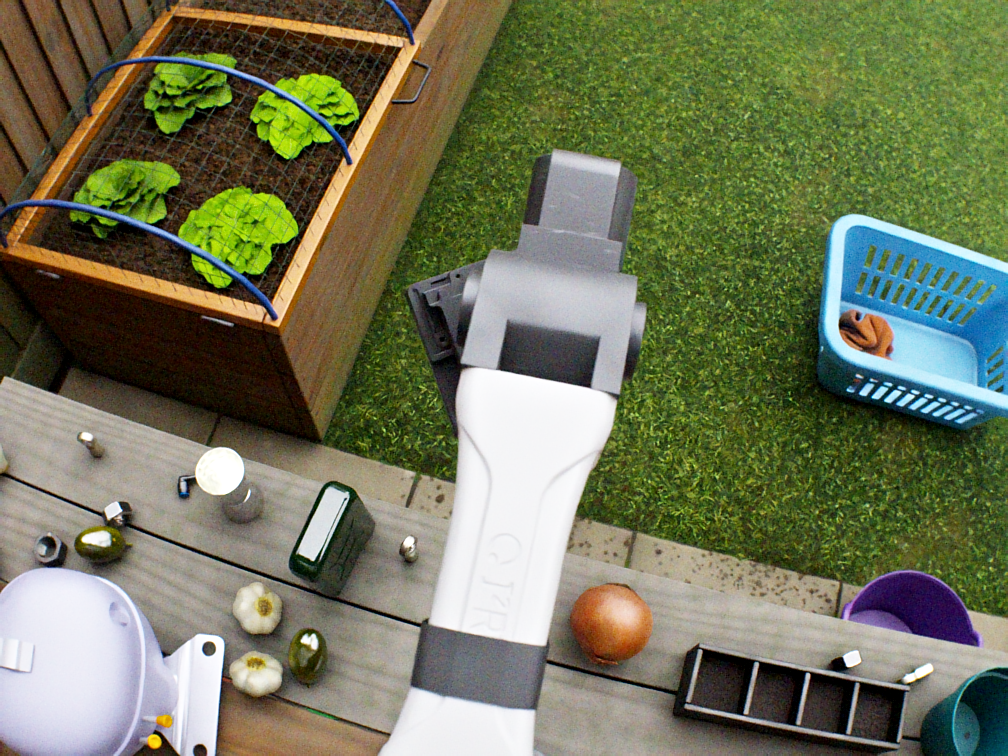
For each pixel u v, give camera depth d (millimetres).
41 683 605
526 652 325
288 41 1782
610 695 781
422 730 316
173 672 759
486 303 370
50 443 876
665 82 2310
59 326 1676
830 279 1728
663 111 2258
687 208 2108
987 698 740
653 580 833
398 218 1922
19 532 828
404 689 779
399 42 1681
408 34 1651
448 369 563
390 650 795
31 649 612
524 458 350
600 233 429
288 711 763
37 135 1562
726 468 1800
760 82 2333
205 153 1631
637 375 1893
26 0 1371
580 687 784
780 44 2418
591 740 761
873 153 2231
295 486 867
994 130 2316
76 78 1627
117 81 1633
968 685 728
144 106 1696
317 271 1497
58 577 656
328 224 1474
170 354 1616
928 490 1783
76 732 601
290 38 1723
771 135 2238
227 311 1383
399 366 1887
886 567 1702
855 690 735
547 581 337
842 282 1943
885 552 1717
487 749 314
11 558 814
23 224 1461
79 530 834
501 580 335
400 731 320
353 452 1794
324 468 1775
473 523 344
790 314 1978
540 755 736
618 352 363
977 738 750
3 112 1424
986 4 2630
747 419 1852
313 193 1592
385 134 1656
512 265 379
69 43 1564
